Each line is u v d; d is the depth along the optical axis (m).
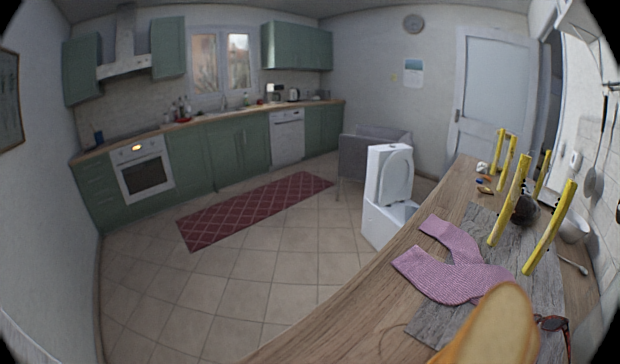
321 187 2.497
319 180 2.667
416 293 0.257
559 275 0.174
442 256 0.314
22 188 0.386
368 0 2.009
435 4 1.609
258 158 2.666
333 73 3.311
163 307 1.030
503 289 0.101
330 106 3.210
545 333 0.104
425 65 2.140
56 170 0.847
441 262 0.294
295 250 1.585
